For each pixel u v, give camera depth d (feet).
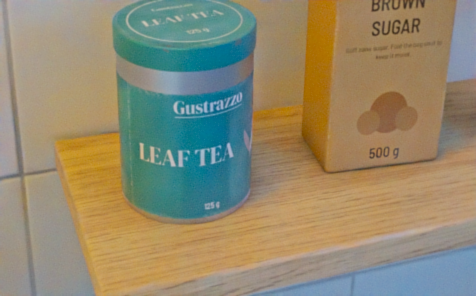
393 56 1.985
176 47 1.707
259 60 2.331
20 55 2.098
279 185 2.030
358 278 2.784
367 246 1.852
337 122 2.020
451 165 2.127
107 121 2.250
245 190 1.947
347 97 1.998
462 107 2.405
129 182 1.902
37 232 2.311
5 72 2.102
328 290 2.762
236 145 1.858
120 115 1.867
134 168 1.870
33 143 2.203
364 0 1.906
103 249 1.798
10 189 2.234
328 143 2.041
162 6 1.900
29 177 2.239
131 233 1.850
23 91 2.137
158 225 1.878
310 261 1.814
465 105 2.416
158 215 1.880
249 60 1.821
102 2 2.115
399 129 2.073
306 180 2.052
